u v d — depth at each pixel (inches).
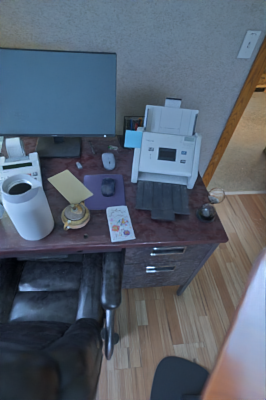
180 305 57.65
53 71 36.72
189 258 41.88
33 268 42.02
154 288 60.05
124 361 49.40
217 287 61.28
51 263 43.10
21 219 29.50
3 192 27.16
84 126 43.71
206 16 41.24
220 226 37.62
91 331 27.39
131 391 46.27
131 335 52.66
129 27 41.37
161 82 49.28
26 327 27.92
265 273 11.02
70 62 36.07
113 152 48.88
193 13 40.73
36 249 33.04
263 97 141.60
